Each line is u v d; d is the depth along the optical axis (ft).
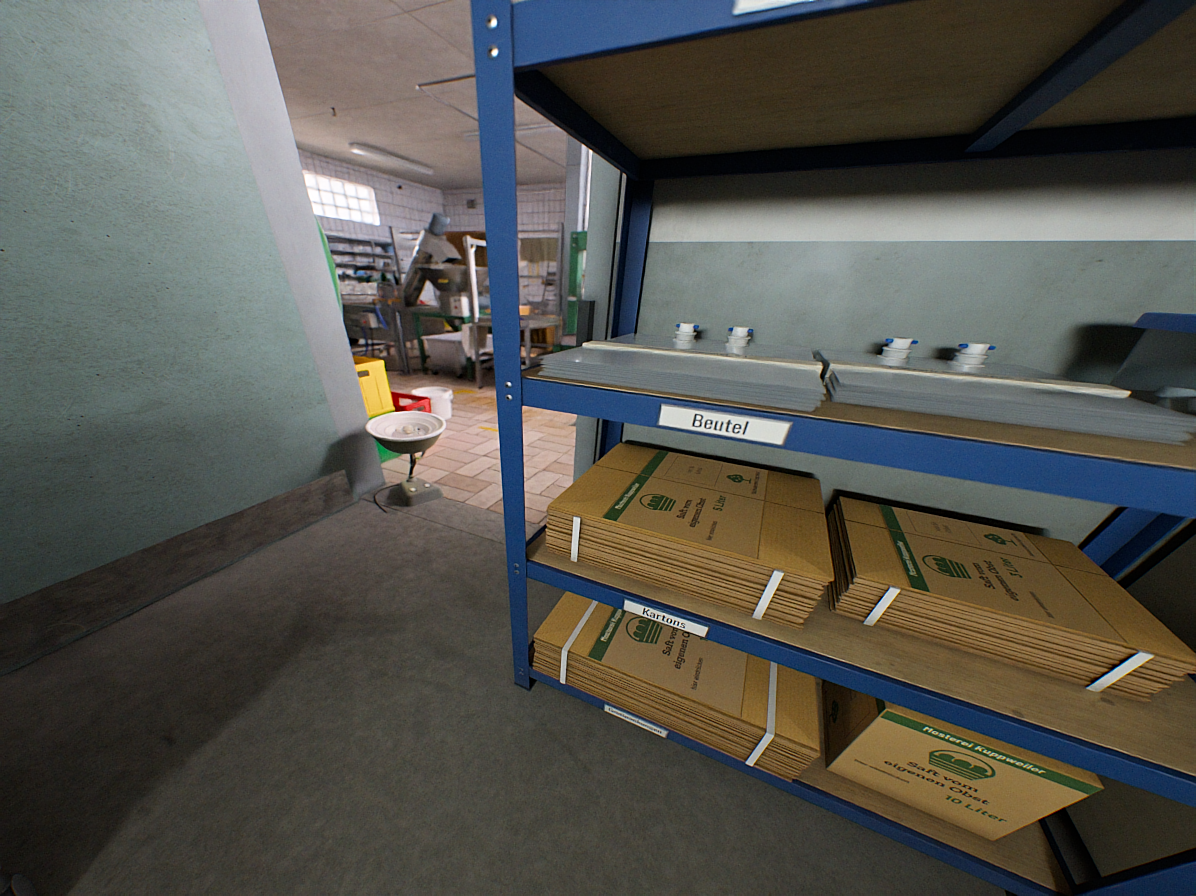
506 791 2.529
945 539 2.211
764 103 1.544
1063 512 2.406
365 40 10.803
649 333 2.893
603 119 1.752
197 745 2.710
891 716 2.013
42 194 2.610
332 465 5.079
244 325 3.805
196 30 2.992
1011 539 2.234
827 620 2.019
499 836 2.323
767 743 2.255
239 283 3.676
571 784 2.577
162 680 3.128
